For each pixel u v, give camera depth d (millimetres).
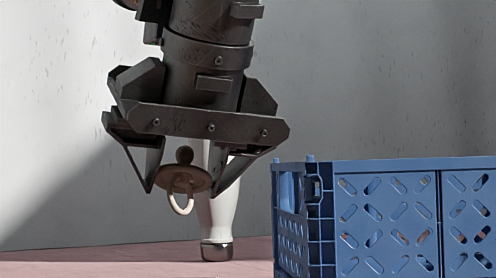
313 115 1792
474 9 1933
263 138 667
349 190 1000
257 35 1750
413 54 1873
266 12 1760
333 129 1803
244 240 1637
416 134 1871
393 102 1855
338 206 746
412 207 751
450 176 1010
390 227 749
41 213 1596
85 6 1628
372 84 1834
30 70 1595
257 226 1734
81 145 1615
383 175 750
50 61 1605
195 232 1689
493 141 1939
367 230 748
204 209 1279
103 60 1642
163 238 1675
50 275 1186
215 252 1279
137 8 675
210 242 1281
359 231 747
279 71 1766
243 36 660
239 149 711
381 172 750
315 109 1794
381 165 749
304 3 1789
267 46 1758
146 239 1664
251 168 1734
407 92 1868
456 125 1899
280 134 670
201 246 1291
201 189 716
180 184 704
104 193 1632
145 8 674
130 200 1656
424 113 1877
